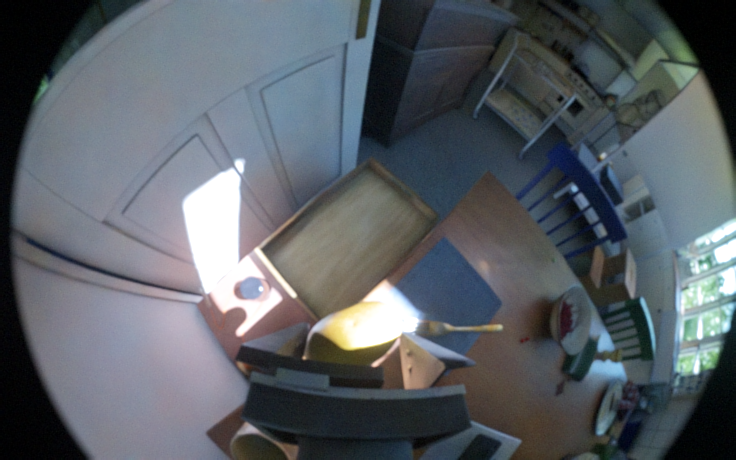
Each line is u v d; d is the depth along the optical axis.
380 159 1.346
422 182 1.332
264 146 0.483
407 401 0.075
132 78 0.115
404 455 0.059
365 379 0.080
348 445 0.058
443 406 0.073
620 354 0.290
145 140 0.201
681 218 0.444
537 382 0.302
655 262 0.857
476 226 0.399
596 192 0.429
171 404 0.189
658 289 0.707
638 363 0.560
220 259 0.621
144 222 0.284
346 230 0.667
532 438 0.250
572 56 1.424
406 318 0.322
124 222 0.237
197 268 0.524
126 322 0.213
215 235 0.534
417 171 1.357
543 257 0.403
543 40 1.635
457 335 0.322
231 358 0.485
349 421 0.065
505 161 1.558
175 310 0.413
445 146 1.484
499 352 0.319
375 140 1.399
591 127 1.625
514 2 1.322
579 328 0.319
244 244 0.704
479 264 0.373
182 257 0.455
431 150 1.444
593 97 1.365
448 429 0.063
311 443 0.060
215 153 0.376
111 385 0.095
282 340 0.109
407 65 0.810
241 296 0.556
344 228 0.669
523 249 0.401
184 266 0.464
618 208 1.481
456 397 0.077
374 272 0.635
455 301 0.342
